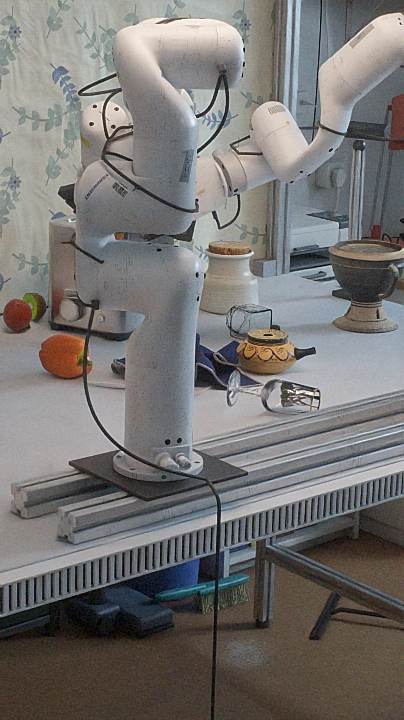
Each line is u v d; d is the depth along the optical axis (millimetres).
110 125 2457
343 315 3288
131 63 2069
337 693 3550
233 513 2206
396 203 4791
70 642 3761
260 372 2851
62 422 2562
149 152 2083
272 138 2708
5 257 3206
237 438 2382
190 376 2178
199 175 2751
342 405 2554
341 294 3428
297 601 4019
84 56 3210
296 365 2919
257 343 2842
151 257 2127
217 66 2100
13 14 3088
